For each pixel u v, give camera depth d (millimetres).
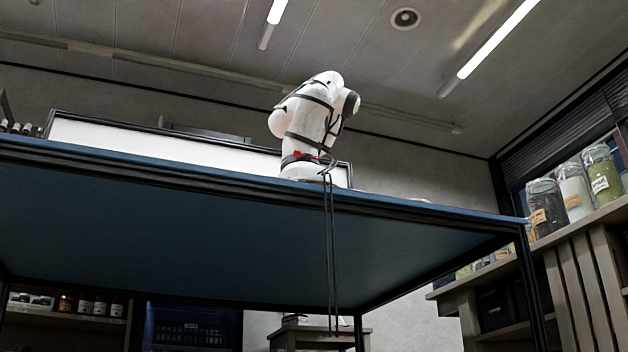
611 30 2918
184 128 2825
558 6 2751
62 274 1787
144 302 2252
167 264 1665
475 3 2753
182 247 1505
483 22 2896
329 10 2802
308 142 1341
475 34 2995
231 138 2924
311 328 2516
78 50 2744
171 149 2464
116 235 1402
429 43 3074
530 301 1316
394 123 3918
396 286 2023
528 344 1852
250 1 2713
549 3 2732
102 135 2337
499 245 1488
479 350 1727
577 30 2934
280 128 1463
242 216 1291
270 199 1120
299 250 1554
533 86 3488
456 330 3445
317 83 1522
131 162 1011
